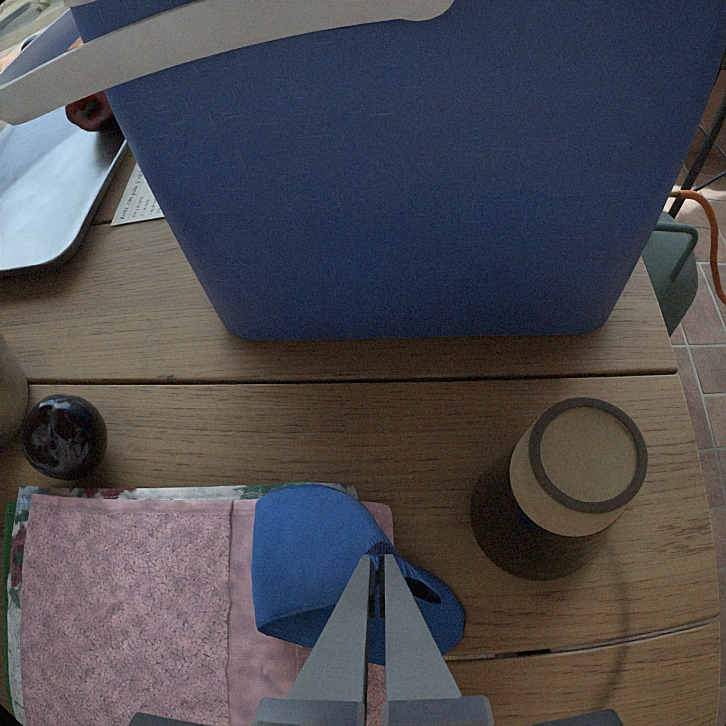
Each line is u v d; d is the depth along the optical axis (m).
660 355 0.350
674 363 0.345
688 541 0.278
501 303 0.331
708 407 1.106
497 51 0.183
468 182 0.246
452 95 0.203
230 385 0.362
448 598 0.275
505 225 0.270
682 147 0.217
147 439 0.343
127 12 0.161
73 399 0.308
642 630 0.253
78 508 0.286
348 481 0.320
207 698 0.225
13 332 0.407
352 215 0.268
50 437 0.296
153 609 0.252
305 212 0.266
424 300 0.330
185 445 0.340
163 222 0.459
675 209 1.057
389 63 0.191
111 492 0.300
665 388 0.335
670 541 0.280
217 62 0.188
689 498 0.293
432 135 0.222
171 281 0.419
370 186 0.250
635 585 0.269
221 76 0.194
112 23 0.165
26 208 0.496
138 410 0.356
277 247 0.289
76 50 0.162
